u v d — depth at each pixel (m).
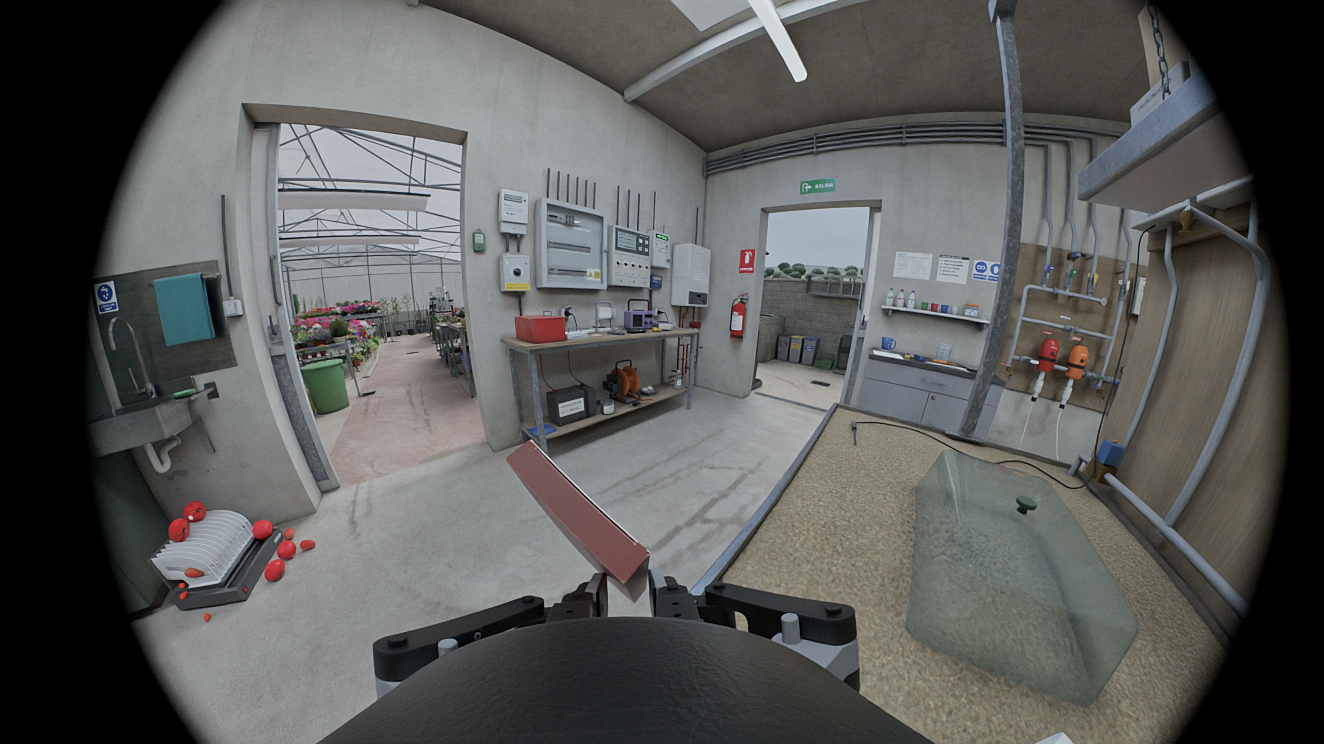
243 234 0.499
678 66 1.442
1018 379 1.510
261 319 0.692
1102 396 0.988
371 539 0.916
